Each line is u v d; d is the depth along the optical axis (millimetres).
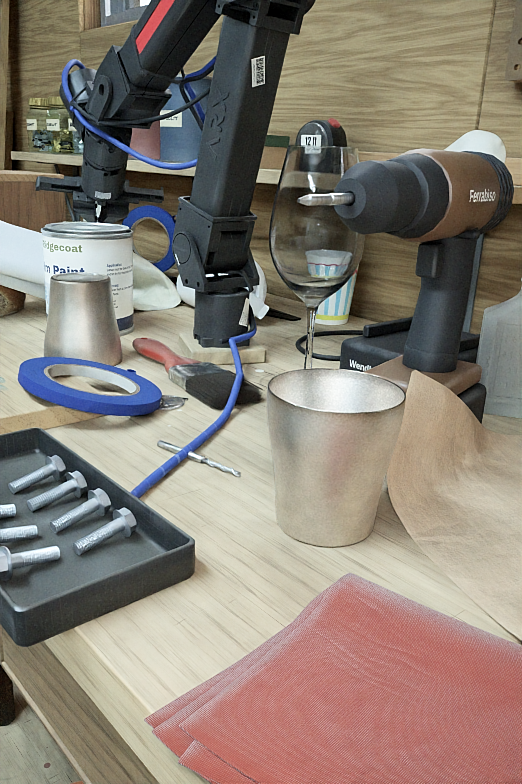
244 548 403
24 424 543
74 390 559
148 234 1406
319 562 393
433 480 477
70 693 414
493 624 347
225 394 617
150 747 292
